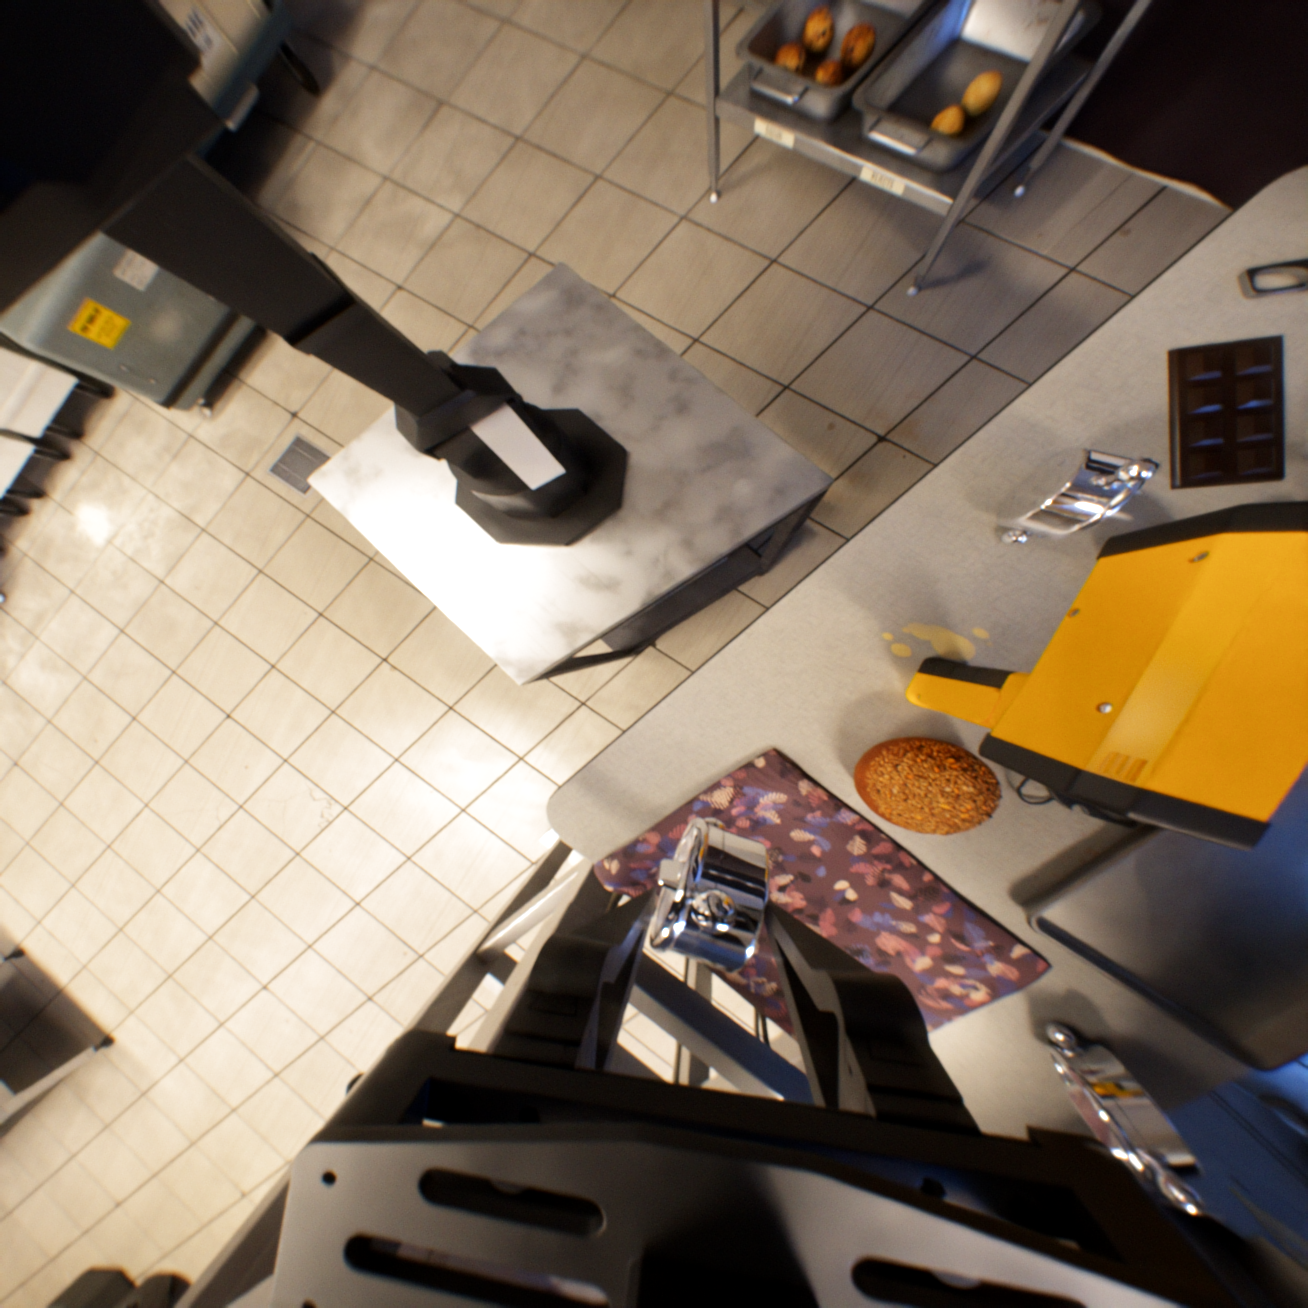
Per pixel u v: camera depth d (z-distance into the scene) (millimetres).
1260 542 133
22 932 1576
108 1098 1532
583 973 107
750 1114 78
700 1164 63
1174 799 134
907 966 324
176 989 1449
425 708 1227
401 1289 65
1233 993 290
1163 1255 61
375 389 240
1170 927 295
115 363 1077
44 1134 1602
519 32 1090
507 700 1178
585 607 464
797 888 337
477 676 1192
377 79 1168
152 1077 1487
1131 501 290
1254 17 659
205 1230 1473
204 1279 267
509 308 465
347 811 1291
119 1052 1511
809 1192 61
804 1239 60
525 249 1114
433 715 1223
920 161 755
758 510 427
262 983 1380
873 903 327
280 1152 1397
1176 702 137
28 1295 1660
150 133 58
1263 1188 426
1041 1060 316
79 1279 1549
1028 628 305
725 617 1060
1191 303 280
